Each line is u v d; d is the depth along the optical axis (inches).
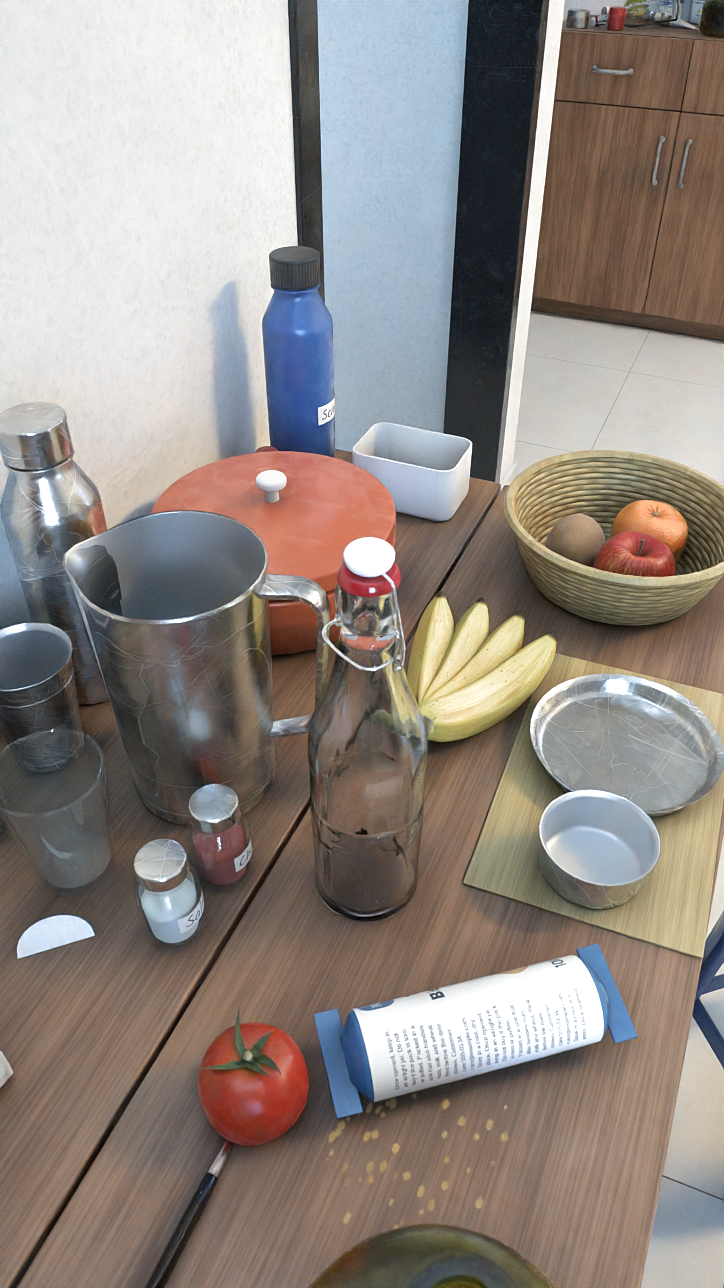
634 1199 18.18
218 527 23.78
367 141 74.74
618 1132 19.19
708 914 23.13
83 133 25.74
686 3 116.20
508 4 62.15
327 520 29.95
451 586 33.66
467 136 68.53
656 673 30.08
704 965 42.88
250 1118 17.96
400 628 17.44
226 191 33.17
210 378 35.62
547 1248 17.53
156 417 32.94
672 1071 20.17
